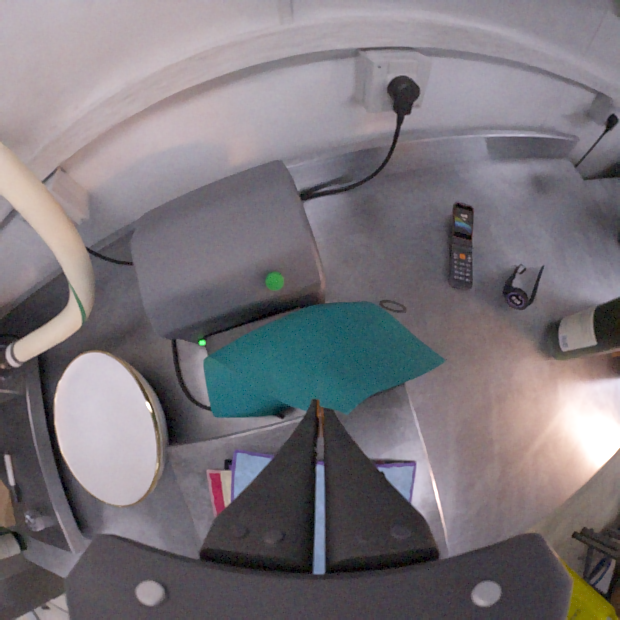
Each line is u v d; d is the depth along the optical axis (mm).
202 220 263
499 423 333
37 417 353
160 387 392
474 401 347
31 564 611
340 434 108
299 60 238
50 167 209
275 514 57
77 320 272
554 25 127
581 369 331
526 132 377
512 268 391
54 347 429
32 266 361
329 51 231
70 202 258
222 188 281
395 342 271
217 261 263
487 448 326
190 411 379
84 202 290
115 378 380
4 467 305
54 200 167
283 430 282
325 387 162
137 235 267
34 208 146
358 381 166
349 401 143
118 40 132
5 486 287
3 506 252
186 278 263
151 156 304
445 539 228
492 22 167
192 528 329
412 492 248
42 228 163
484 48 203
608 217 498
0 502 254
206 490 269
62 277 390
